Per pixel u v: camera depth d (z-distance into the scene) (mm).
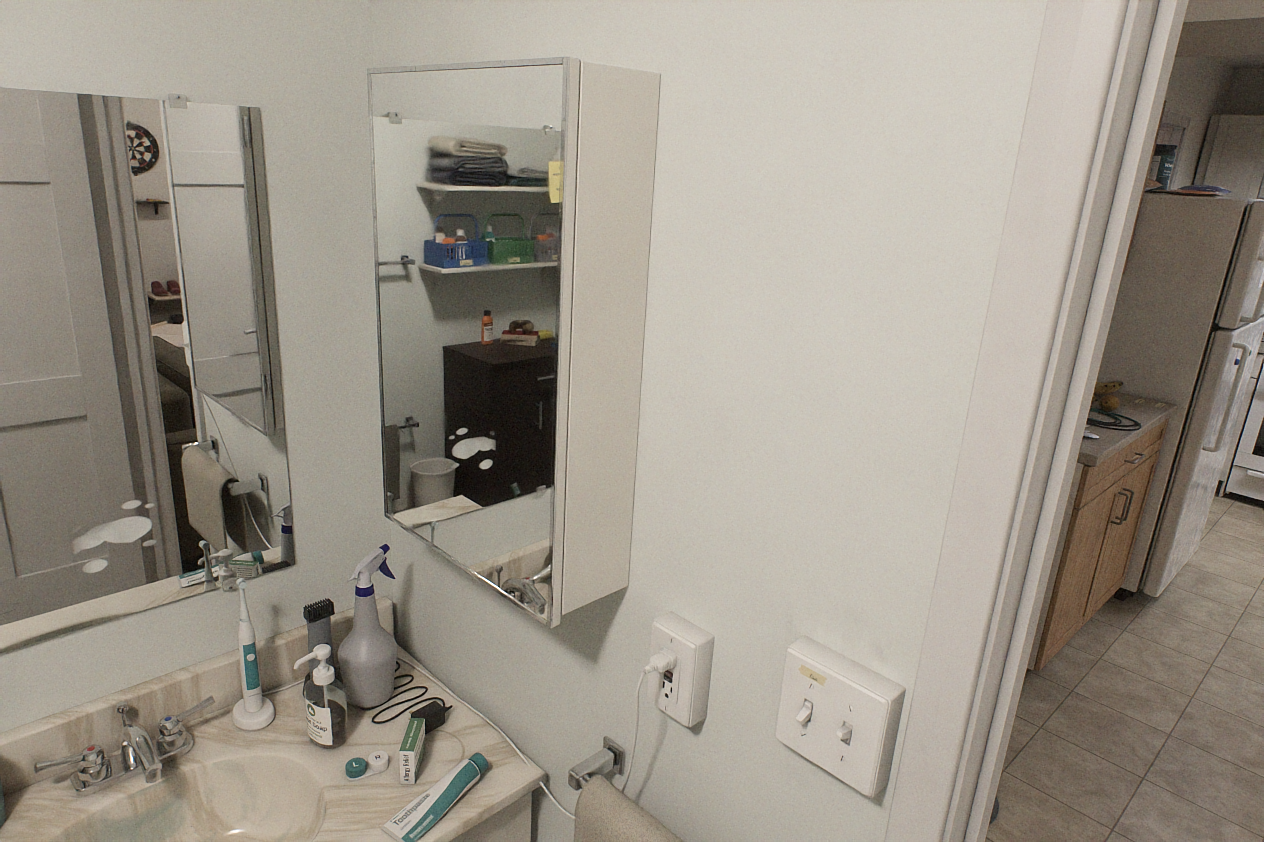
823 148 754
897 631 790
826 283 777
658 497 997
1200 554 4060
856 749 808
